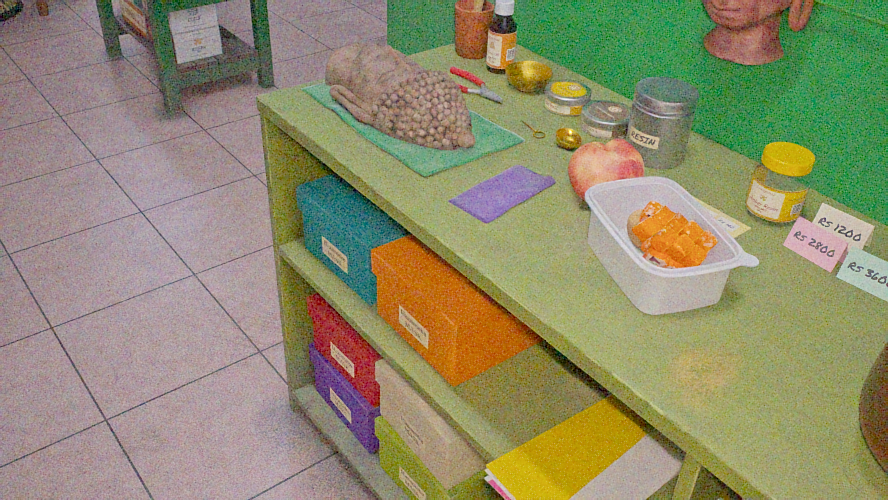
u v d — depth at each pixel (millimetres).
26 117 2657
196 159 2488
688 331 876
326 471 1572
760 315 903
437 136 1151
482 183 1096
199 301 1958
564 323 878
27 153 2476
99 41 3172
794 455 745
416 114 1155
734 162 1176
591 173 1020
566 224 1031
